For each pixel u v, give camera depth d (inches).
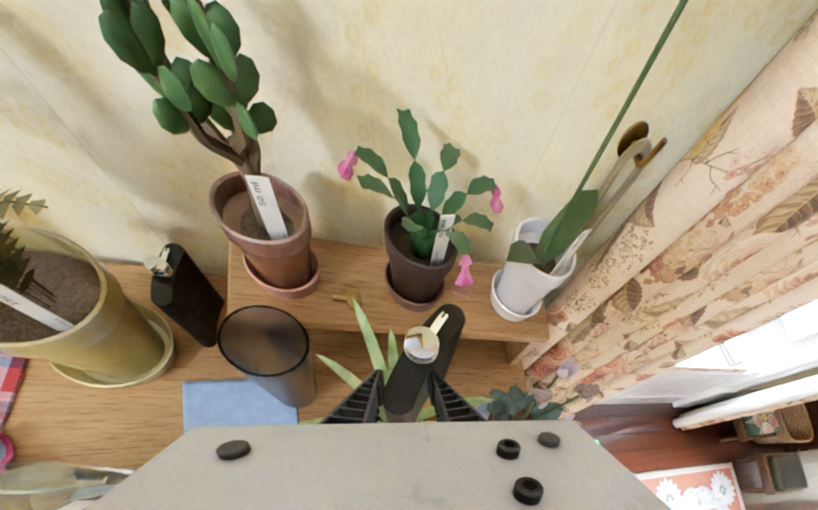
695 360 46.13
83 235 14.82
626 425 65.40
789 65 8.15
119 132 11.14
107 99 10.25
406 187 14.38
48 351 10.74
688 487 67.22
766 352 54.05
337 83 10.54
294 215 12.00
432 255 12.95
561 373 12.27
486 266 18.25
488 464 2.44
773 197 10.51
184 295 13.84
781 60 8.35
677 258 13.38
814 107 8.39
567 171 14.54
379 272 15.80
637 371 25.58
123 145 11.53
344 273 15.15
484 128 12.38
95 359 12.36
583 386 12.94
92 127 10.92
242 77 6.97
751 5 9.87
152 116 10.81
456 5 9.15
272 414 16.49
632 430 65.66
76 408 13.98
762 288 15.25
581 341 20.27
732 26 10.30
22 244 11.29
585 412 62.46
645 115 12.61
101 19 5.65
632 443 64.85
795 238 12.27
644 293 15.48
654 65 11.07
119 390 14.64
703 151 10.28
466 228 17.05
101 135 11.17
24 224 13.98
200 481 1.99
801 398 49.39
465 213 16.11
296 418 16.88
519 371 22.65
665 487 64.91
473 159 13.51
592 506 2.08
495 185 12.14
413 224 10.53
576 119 12.46
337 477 2.14
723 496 70.30
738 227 11.65
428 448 2.59
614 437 63.55
